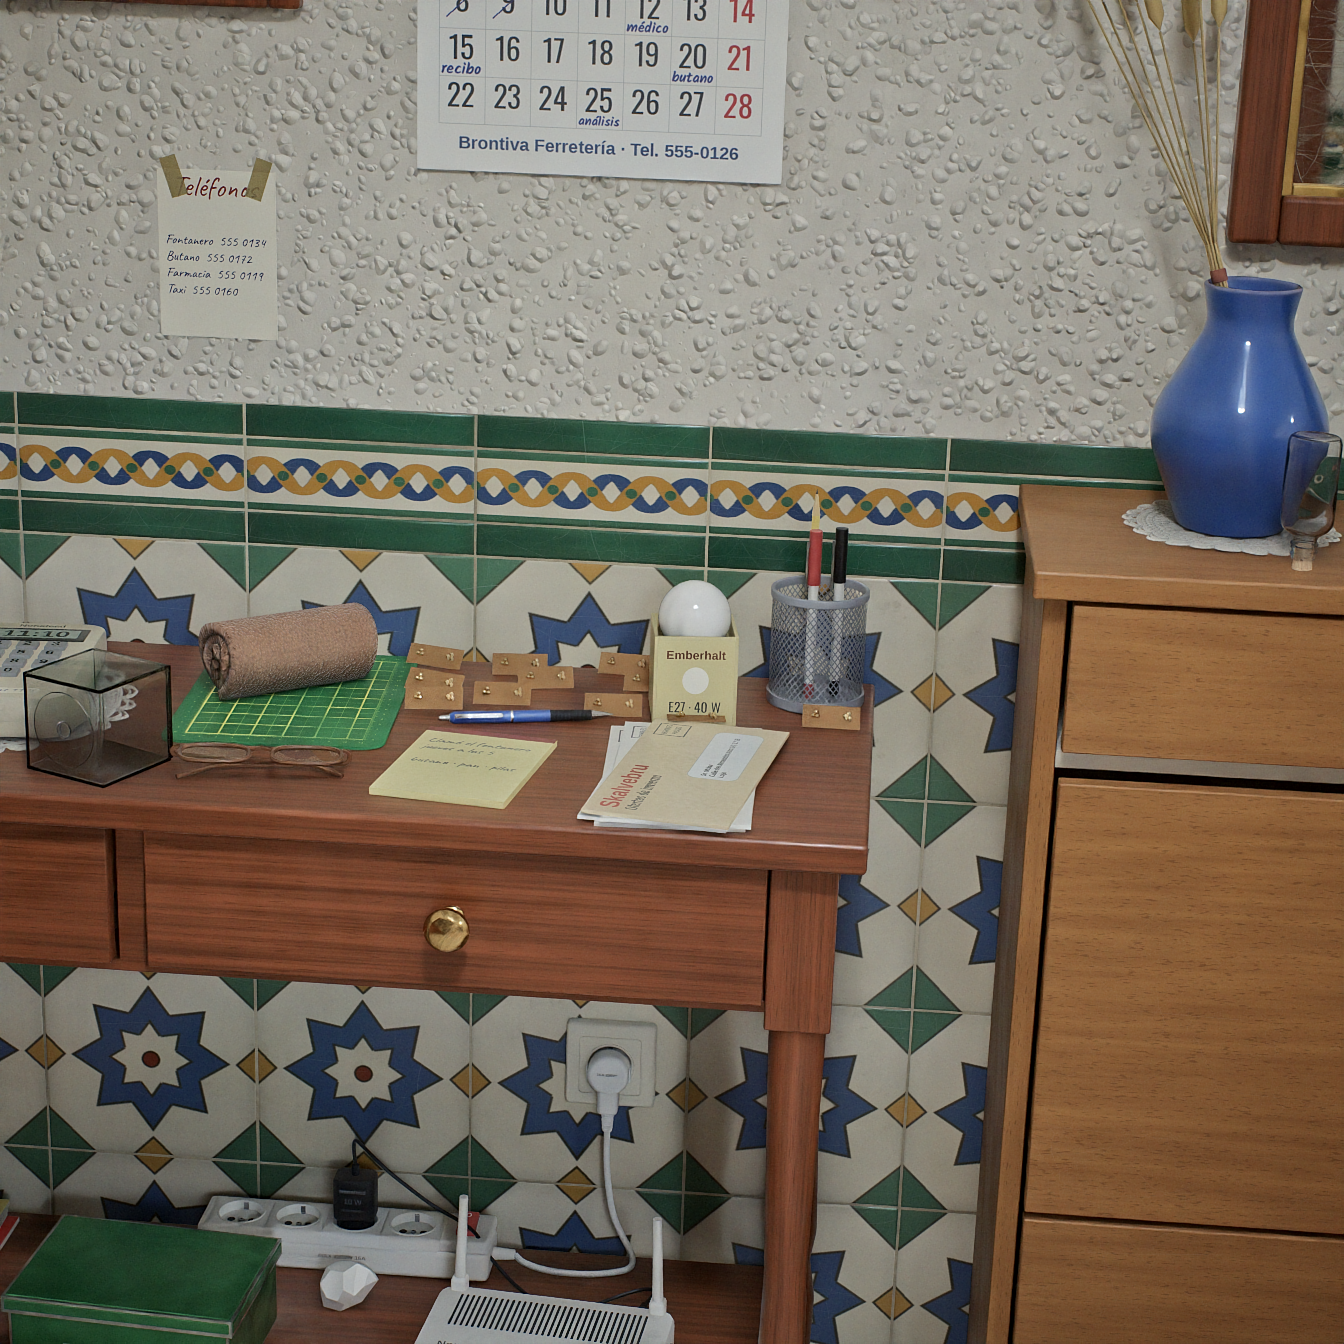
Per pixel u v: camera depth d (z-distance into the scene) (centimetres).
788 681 222.5
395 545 225.9
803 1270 202.7
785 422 219.7
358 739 205.5
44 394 224.5
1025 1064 206.1
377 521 225.4
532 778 199.1
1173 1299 209.5
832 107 211.5
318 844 193.0
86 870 195.2
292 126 215.7
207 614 229.3
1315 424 198.7
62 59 215.7
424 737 205.5
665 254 216.3
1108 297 214.3
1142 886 199.1
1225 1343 210.3
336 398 222.4
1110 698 194.8
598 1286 236.2
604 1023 237.0
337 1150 244.2
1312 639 192.2
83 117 217.0
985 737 226.6
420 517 225.0
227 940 196.0
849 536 222.2
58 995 241.8
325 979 198.0
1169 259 212.9
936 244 214.2
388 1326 228.8
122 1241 225.6
